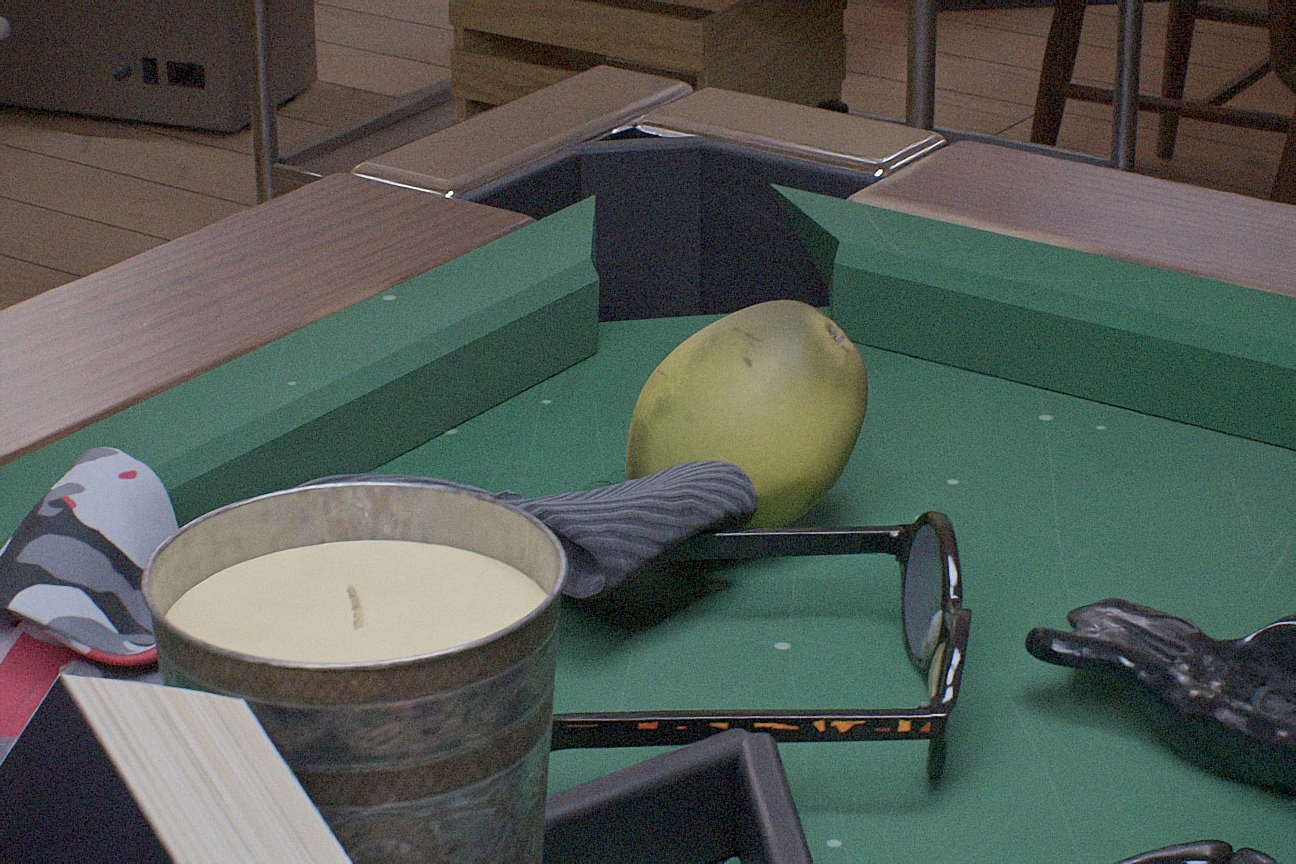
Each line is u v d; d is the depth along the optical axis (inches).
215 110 156.32
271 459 41.95
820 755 36.54
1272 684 36.84
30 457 40.62
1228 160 152.42
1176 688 36.10
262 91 125.77
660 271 52.96
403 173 50.60
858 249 47.51
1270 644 37.22
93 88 158.49
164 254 47.38
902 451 44.42
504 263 46.95
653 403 40.59
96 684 24.74
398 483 29.09
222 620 27.84
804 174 51.12
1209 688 35.88
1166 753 36.51
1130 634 37.60
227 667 26.18
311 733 26.18
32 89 159.85
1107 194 49.46
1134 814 35.26
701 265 52.96
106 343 44.13
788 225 51.64
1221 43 170.26
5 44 159.47
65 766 24.34
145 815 23.64
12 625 37.73
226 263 47.00
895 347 47.70
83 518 38.07
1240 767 35.48
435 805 26.69
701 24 117.93
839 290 47.86
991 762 36.35
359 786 26.41
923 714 34.73
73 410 41.96
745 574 40.89
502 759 26.97
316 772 26.36
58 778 24.37
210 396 42.41
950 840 34.78
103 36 157.17
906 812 35.34
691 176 52.41
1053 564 41.08
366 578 28.58
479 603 28.11
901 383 46.68
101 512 38.24
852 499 42.97
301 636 27.55
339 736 26.17
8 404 42.17
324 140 129.58
